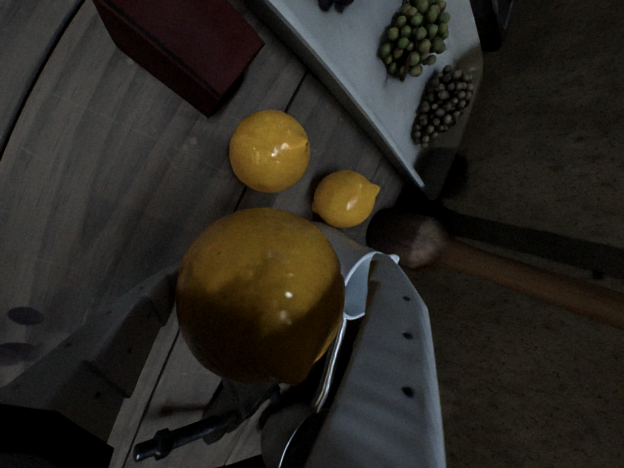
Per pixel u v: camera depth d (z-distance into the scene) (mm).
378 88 232
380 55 221
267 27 153
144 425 184
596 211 187
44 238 114
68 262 124
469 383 226
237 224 55
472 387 222
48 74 95
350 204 173
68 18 93
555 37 264
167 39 88
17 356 115
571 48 242
